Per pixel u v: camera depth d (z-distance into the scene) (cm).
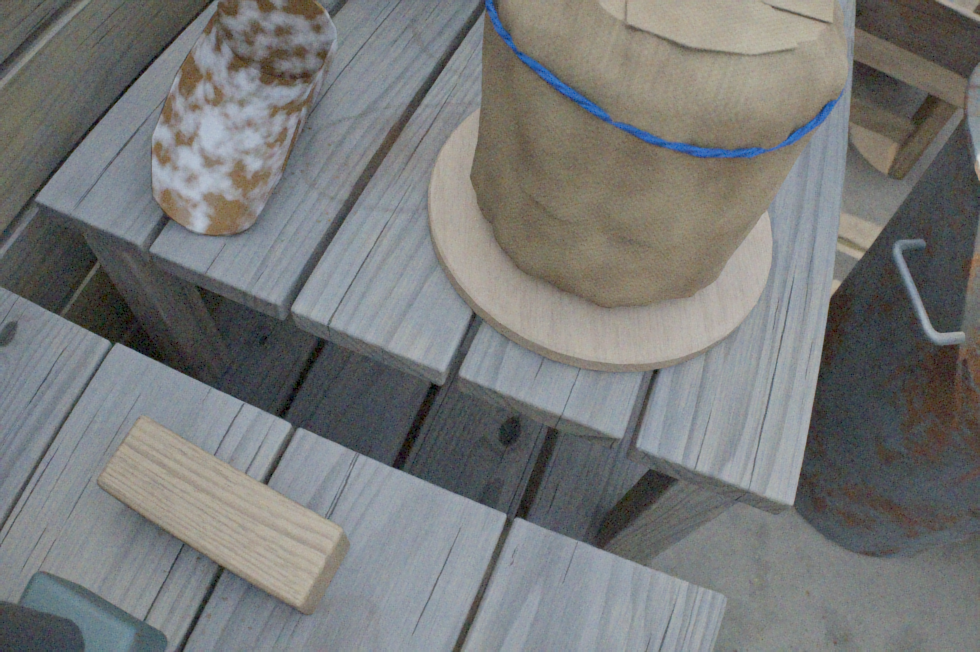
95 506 40.8
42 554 38.9
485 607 40.3
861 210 113.6
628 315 46.0
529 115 34.7
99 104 61.5
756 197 36.6
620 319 45.8
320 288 47.0
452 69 57.8
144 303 61.6
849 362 69.9
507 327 45.2
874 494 71.8
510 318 45.2
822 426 76.3
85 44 56.4
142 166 50.9
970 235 50.1
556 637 39.8
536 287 46.5
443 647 39.0
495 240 47.9
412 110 57.4
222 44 52.6
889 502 70.7
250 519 37.1
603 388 45.3
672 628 40.4
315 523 37.3
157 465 37.9
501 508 74.3
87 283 70.0
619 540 65.7
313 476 43.2
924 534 72.1
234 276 47.0
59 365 44.9
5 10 46.1
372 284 47.5
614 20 29.4
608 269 41.2
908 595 83.0
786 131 31.4
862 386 67.7
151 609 38.3
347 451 44.1
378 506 42.6
